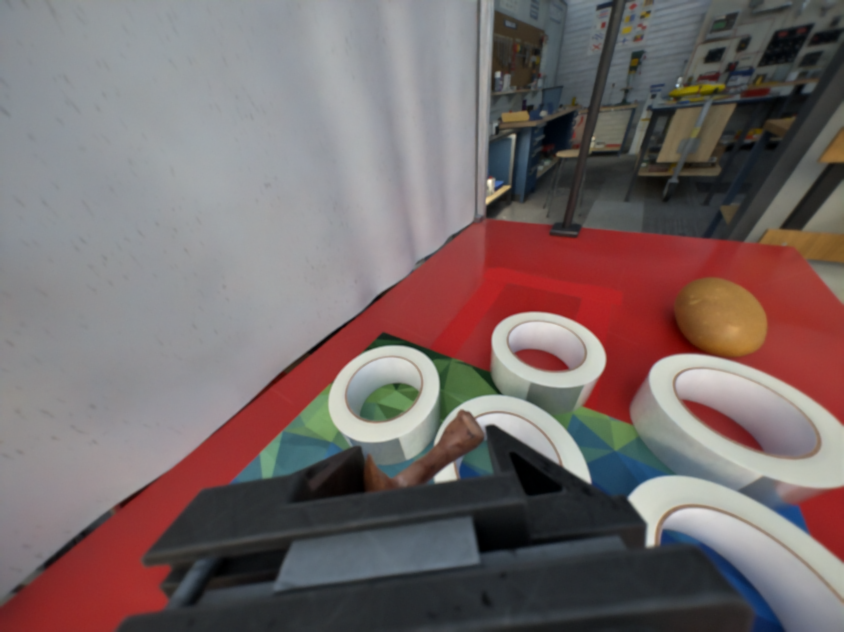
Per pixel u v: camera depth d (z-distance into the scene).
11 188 0.163
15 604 0.201
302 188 0.313
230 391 0.304
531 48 3.887
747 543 0.160
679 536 0.188
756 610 0.159
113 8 0.177
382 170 0.405
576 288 0.435
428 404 0.240
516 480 0.058
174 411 0.261
